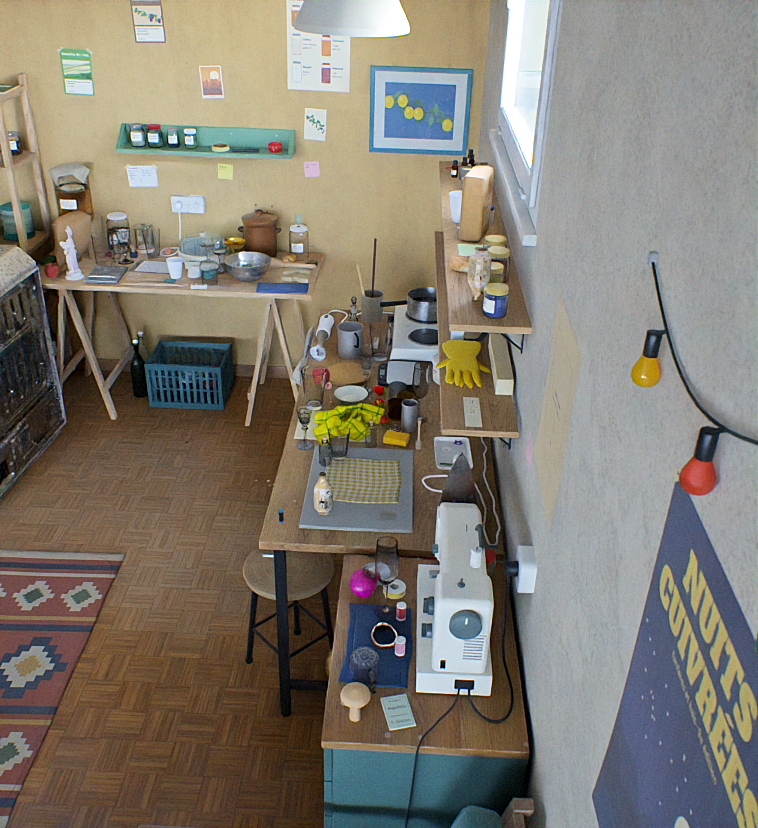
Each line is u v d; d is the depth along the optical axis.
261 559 2.845
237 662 3.045
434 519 2.551
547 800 1.694
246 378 4.914
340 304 4.701
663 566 1.028
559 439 1.735
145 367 4.469
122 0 3.980
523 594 2.126
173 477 4.031
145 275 4.195
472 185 2.551
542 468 1.915
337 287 4.651
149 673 2.989
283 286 4.096
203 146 4.273
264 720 2.829
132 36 4.056
